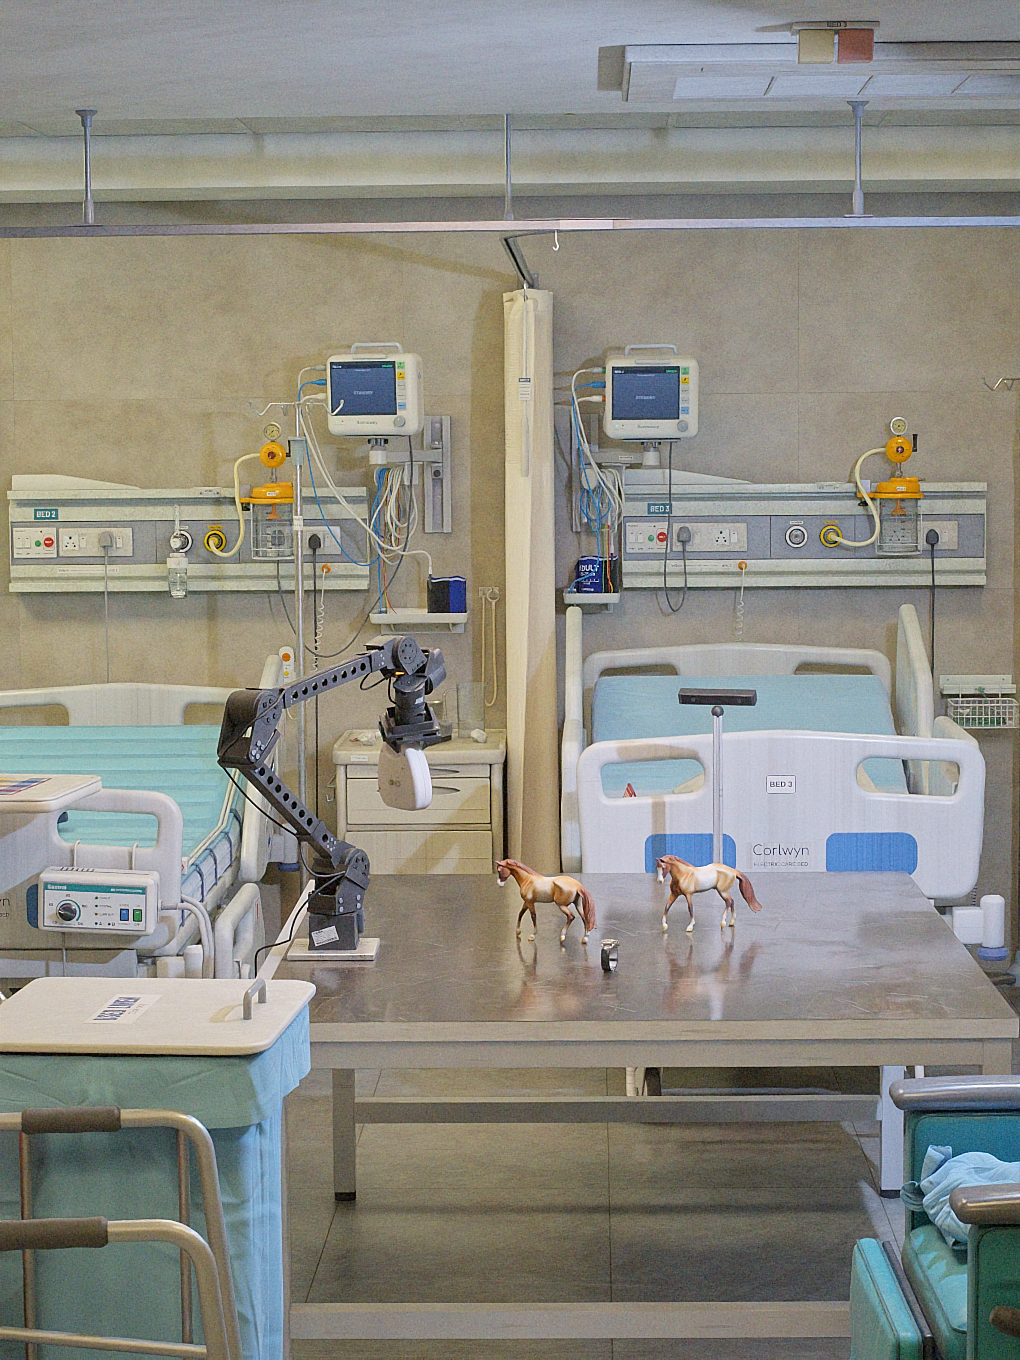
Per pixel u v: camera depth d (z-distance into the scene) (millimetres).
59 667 8621
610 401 8128
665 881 6041
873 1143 6637
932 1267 4201
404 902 5806
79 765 8055
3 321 8526
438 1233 5932
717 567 8468
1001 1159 4451
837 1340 5210
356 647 8589
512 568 8137
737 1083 7258
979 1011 4678
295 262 8484
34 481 8509
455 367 8500
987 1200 3804
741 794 6405
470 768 8110
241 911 7038
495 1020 4647
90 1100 3763
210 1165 3708
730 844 6415
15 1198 3847
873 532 8450
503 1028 4641
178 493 8460
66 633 8611
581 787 6416
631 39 5008
